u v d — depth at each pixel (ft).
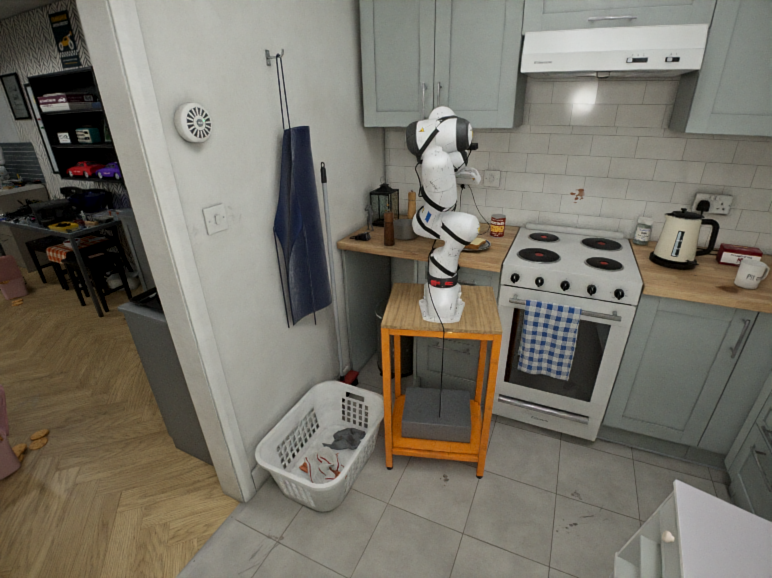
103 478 5.760
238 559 4.700
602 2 4.567
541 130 6.331
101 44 3.019
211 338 4.341
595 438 6.047
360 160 6.826
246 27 4.087
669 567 3.067
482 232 6.856
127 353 8.819
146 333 5.162
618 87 5.656
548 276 5.311
